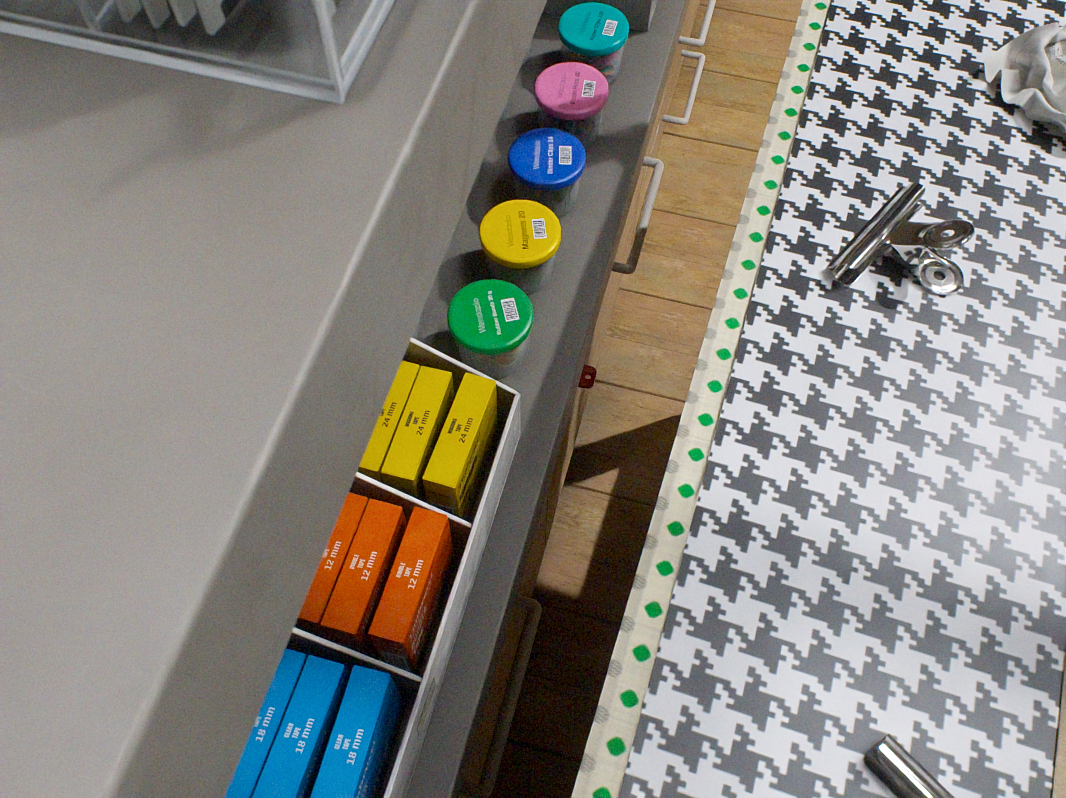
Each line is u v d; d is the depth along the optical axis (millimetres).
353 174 190
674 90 1480
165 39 209
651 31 878
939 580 428
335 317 175
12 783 134
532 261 688
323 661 509
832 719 398
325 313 174
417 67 206
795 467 456
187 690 149
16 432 161
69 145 194
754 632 416
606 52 803
